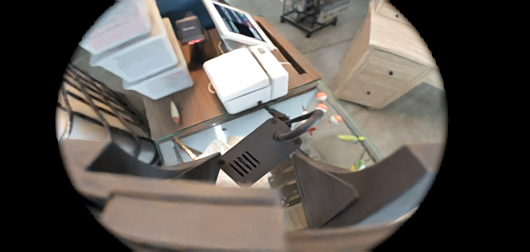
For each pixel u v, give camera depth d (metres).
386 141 1.314
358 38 1.212
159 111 0.537
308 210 0.101
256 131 0.133
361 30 1.185
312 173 0.096
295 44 1.836
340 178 0.066
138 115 1.463
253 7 2.211
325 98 0.490
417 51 0.770
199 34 0.491
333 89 1.557
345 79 1.187
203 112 0.523
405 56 0.779
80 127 0.590
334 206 0.068
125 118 1.063
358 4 2.143
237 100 0.431
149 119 0.527
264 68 0.409
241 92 0.402
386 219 0.051
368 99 1.292
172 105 0.525
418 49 0.776
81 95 0.819
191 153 0.459
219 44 0.633
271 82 0.420
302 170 0.115
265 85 0.414
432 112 1.378
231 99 0.420
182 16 0.613
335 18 1.859
